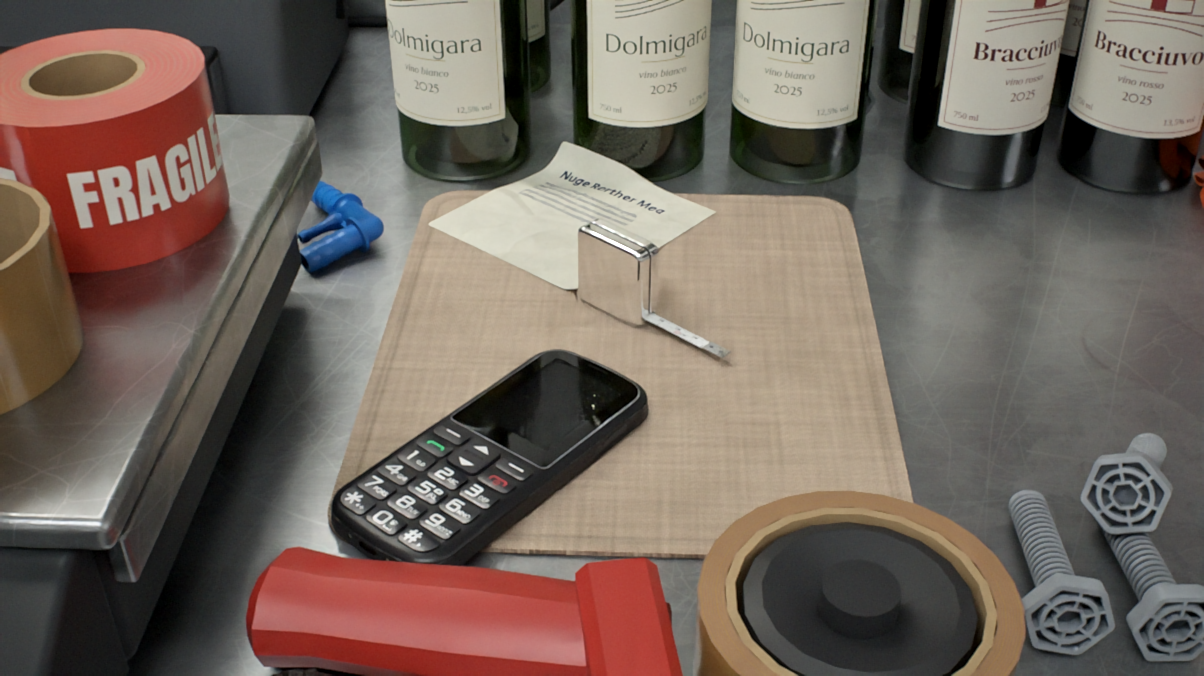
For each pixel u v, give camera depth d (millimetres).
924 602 404
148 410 423
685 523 501
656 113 704
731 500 511
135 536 401
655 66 688
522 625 409
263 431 553
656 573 415
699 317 615
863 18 680
